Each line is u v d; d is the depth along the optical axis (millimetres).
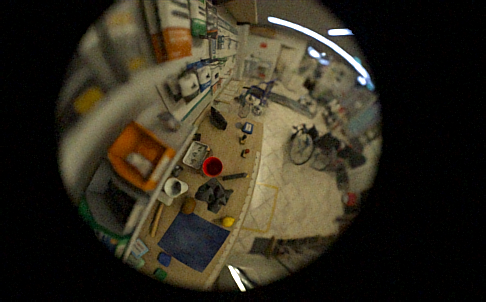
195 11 124
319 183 895
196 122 633
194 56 347
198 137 602
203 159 501
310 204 713
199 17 148
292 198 867
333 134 1641
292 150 1410
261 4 648
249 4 217
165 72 107
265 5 643
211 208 328
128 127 184
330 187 761
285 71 3363
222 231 262
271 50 2593
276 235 544
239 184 425
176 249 170
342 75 1309
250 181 432
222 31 435
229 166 493
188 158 515
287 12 601
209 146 575
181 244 196
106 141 124
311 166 1086
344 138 1498
